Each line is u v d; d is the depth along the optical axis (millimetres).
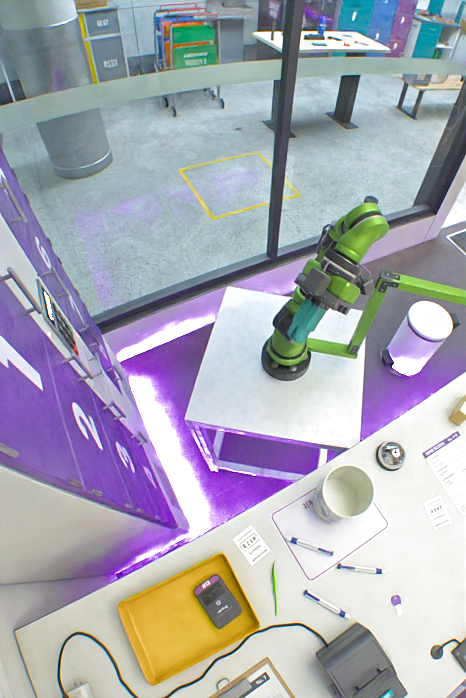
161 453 1754
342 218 744
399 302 2540
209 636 684
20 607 683
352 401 1201
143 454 1237
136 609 689
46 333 674
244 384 1180
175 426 1843
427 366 2275
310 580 784
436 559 842
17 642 605
